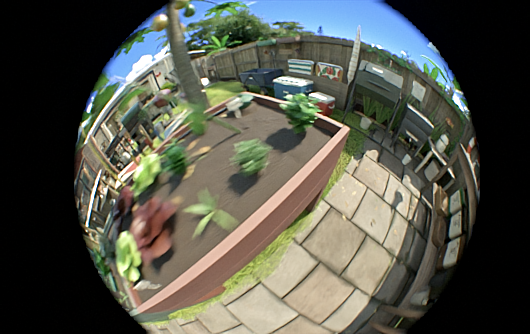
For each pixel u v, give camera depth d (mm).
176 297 133
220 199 279
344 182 1052
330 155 312
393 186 953
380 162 1139
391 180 995
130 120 1275
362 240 747
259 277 687
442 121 476
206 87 4081
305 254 762
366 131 1426
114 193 889
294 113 312
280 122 439
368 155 1207
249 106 494
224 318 452
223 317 458
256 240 264
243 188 294
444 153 582
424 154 1078
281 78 1760
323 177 416
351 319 361
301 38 1336
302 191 298
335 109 1818
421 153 1082
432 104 526
